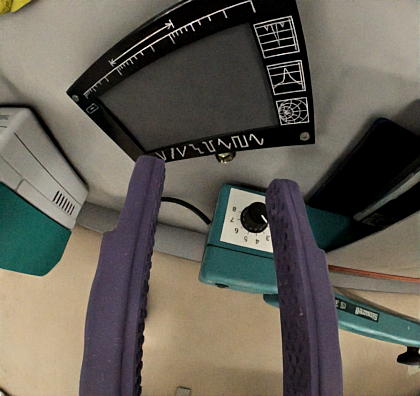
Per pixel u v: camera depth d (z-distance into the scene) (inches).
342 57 2.60
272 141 3.90
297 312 2.13
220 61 2.68
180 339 11.85
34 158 6.22
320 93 3.51
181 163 7.34
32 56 3.44
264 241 6.28
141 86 3.41
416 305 13.06
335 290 6.73
